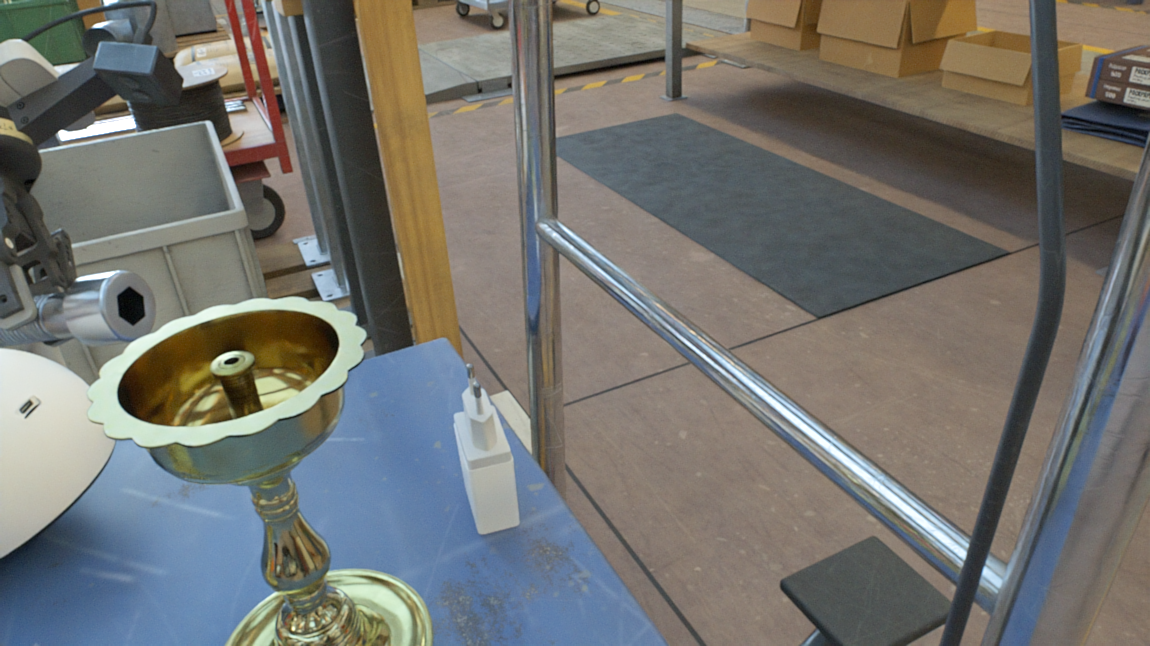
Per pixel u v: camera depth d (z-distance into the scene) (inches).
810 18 115.28
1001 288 71.69
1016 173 95.13
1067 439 8.81
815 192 92.92
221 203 70.02
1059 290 8.10
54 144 81.98
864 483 12.44
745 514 49.50
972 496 49.61
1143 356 7.85
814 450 13.29
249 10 78.88
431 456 20.20
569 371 64.30
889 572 24.89
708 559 46.57
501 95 138.94
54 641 15.85
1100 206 85.67
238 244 49.32
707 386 61.41
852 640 22.86
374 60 42.20
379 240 49.92
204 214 69.79
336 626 13.45
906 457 53.10
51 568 17.58
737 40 126.54
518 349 67.61
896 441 54.56
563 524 17.88
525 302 23.71
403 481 19.44
